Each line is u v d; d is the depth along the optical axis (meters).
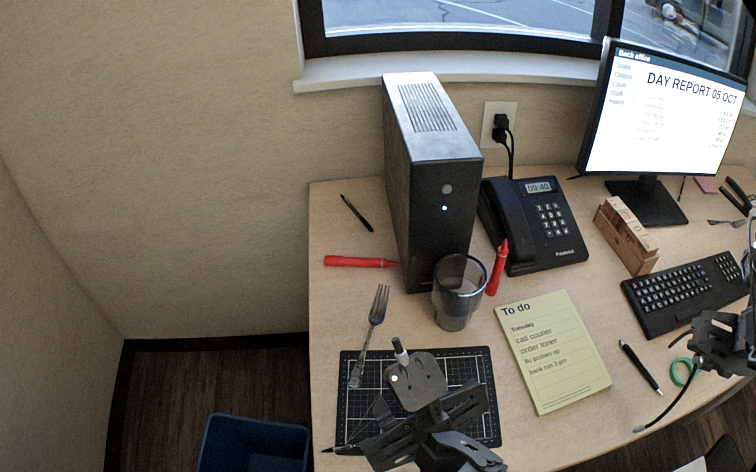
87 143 0.774
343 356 0.631
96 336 1.186
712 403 0.857
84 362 1.076
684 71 0.568
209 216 0.990
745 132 0.881
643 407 0.508
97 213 0.930
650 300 0.632
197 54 0.684
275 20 0.660
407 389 0.350
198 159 0.864
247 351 1.465
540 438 0.509
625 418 0.503
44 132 0.719
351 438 0.534
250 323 1.347
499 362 0.607
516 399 0.559
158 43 0.647
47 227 0.933
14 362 0.715
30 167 0.777
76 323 1.075
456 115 0.589
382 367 0.614
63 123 0.719
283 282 1.203
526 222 0.714
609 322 0.633
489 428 0.529
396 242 0.785
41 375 0.826
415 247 0.618
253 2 0.626
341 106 0.814
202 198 0.946
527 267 0.712
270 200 0.976
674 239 0.759
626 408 0.515
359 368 0.610
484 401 0.423
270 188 0.950
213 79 0.730
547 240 0.737
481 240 0.791
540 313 0.653
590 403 0.534
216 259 1.106
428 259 0.641
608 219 0.759
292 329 1.392
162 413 1.270
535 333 0.627
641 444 1.055
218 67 0.713
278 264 1.144
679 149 0.716
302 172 0.927
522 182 0.800
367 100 0.810
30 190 0.828
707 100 0.609
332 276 0.748
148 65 0.677
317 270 0.760
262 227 1.037
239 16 0.642
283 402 1.319
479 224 0.822
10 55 0.542
